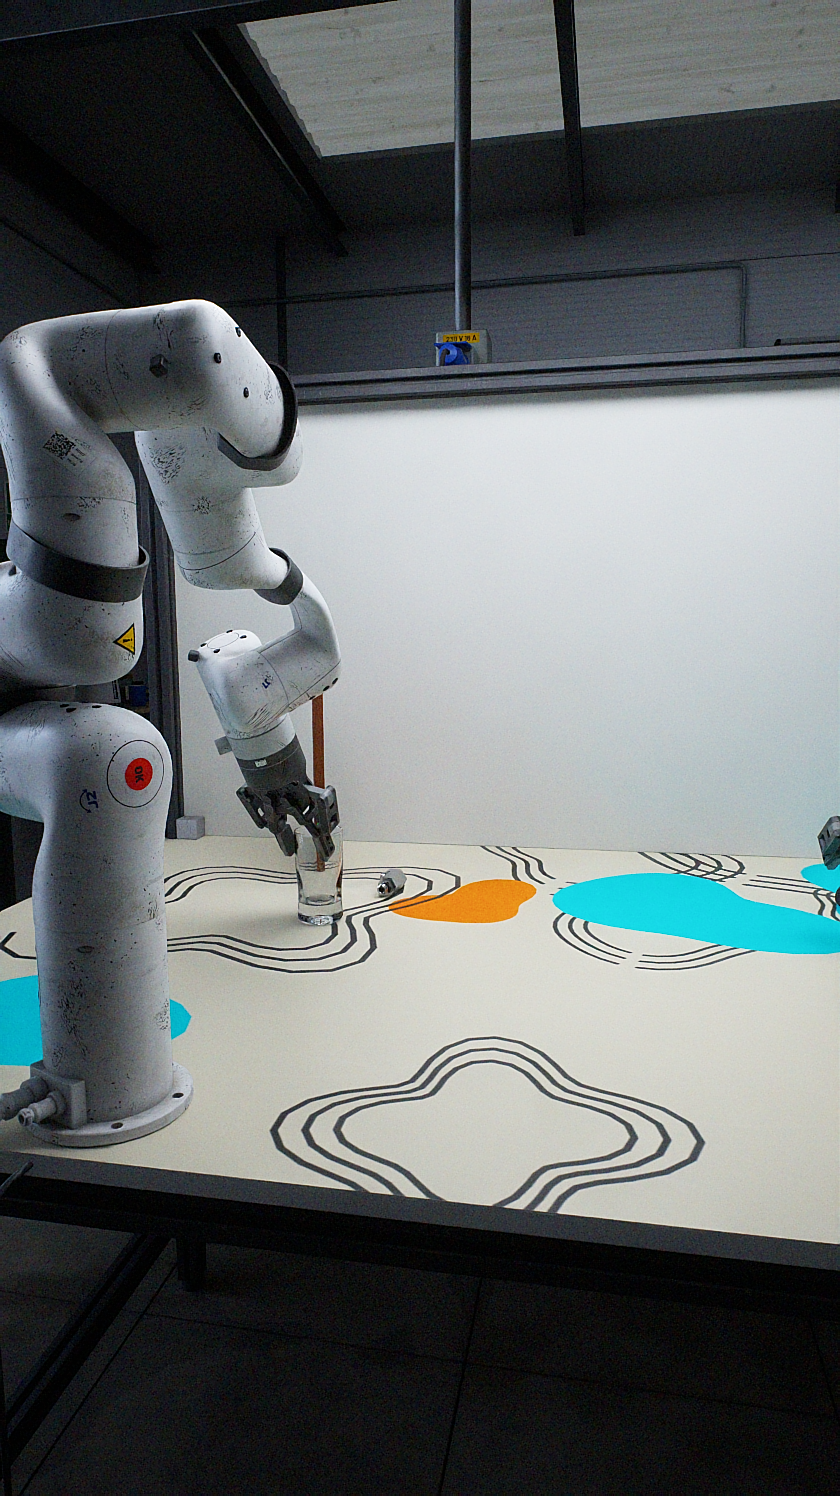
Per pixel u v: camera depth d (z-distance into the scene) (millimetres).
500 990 945
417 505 1524
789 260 4141
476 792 1568
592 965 1013
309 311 4598
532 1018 876
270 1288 1754
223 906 1240
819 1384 1520
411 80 3346
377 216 4360
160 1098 703
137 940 674
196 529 809
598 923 1158
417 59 3229
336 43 3118
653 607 1474
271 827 1137
